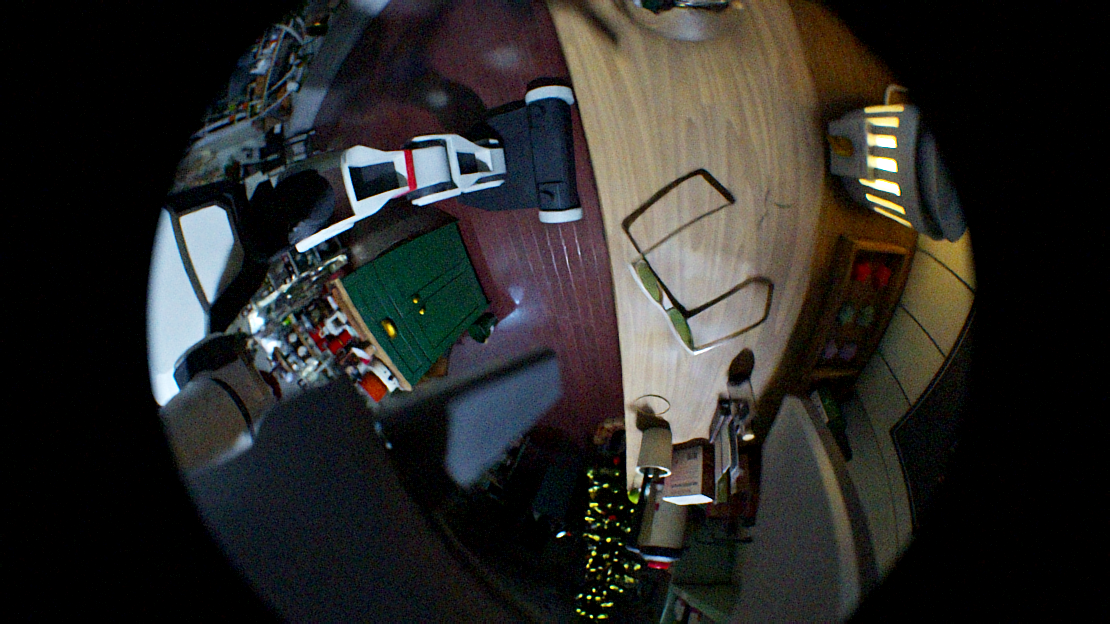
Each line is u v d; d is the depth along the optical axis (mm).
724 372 288
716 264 212
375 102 846
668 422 403
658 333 292
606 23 96
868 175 50
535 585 2534
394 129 977
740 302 223
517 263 1347
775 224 159
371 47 515
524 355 74
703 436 397
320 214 250
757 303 214
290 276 1388
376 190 369
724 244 196
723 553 411
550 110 621
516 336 1759
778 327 216
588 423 2218
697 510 661
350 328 776
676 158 167
